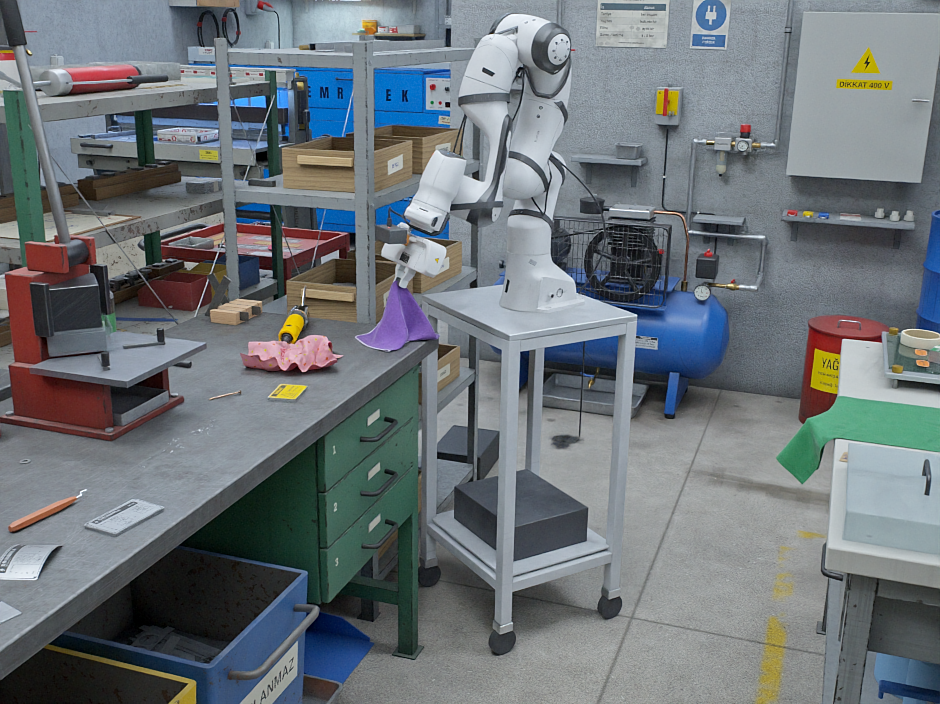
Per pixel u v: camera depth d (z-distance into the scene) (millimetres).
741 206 4502
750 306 4608
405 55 2653
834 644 2456
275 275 3125
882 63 4016
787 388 4654
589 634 2845
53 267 1864
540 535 2786
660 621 2912
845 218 4245
